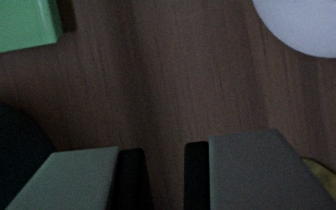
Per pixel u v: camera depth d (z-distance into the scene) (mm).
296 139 230
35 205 59
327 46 184
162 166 235
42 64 228
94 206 58
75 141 235
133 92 229
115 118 232
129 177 63
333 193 231
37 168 208
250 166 61
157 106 230
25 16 215
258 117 229
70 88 230
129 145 234
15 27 216
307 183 57
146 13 222
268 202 55
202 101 228
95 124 233
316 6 176
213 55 224
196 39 223
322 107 227
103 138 234
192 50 224
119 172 64
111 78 228
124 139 234
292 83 225
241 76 226
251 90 227
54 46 227
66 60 228
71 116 233
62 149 236
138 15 222
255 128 230
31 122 222
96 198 59
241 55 224
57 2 223
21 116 217
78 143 235
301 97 226
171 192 238
